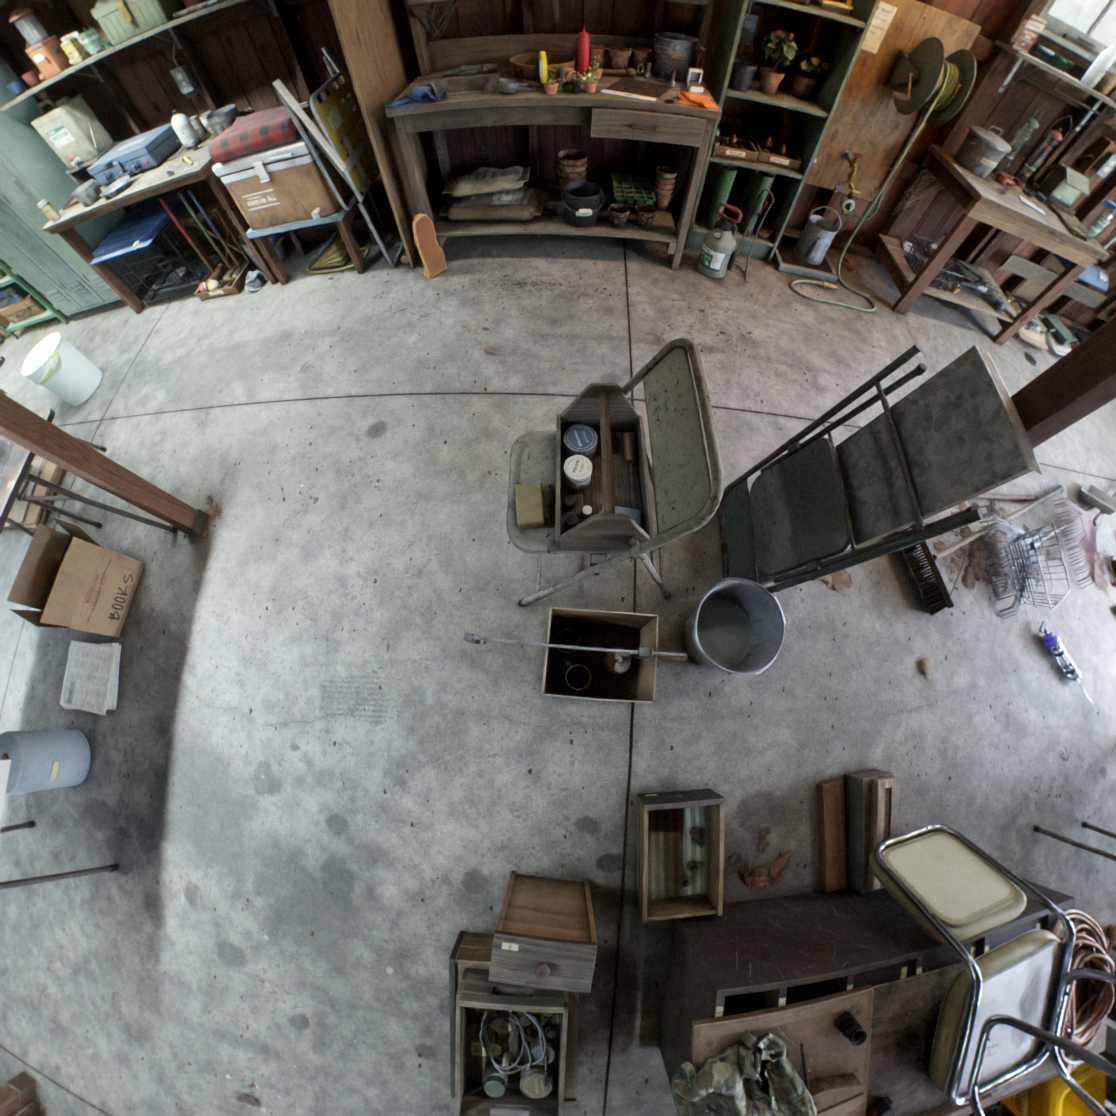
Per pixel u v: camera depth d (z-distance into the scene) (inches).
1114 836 35.08
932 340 75.57
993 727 48.04
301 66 51.43
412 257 77.53
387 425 65.44
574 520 39.12
